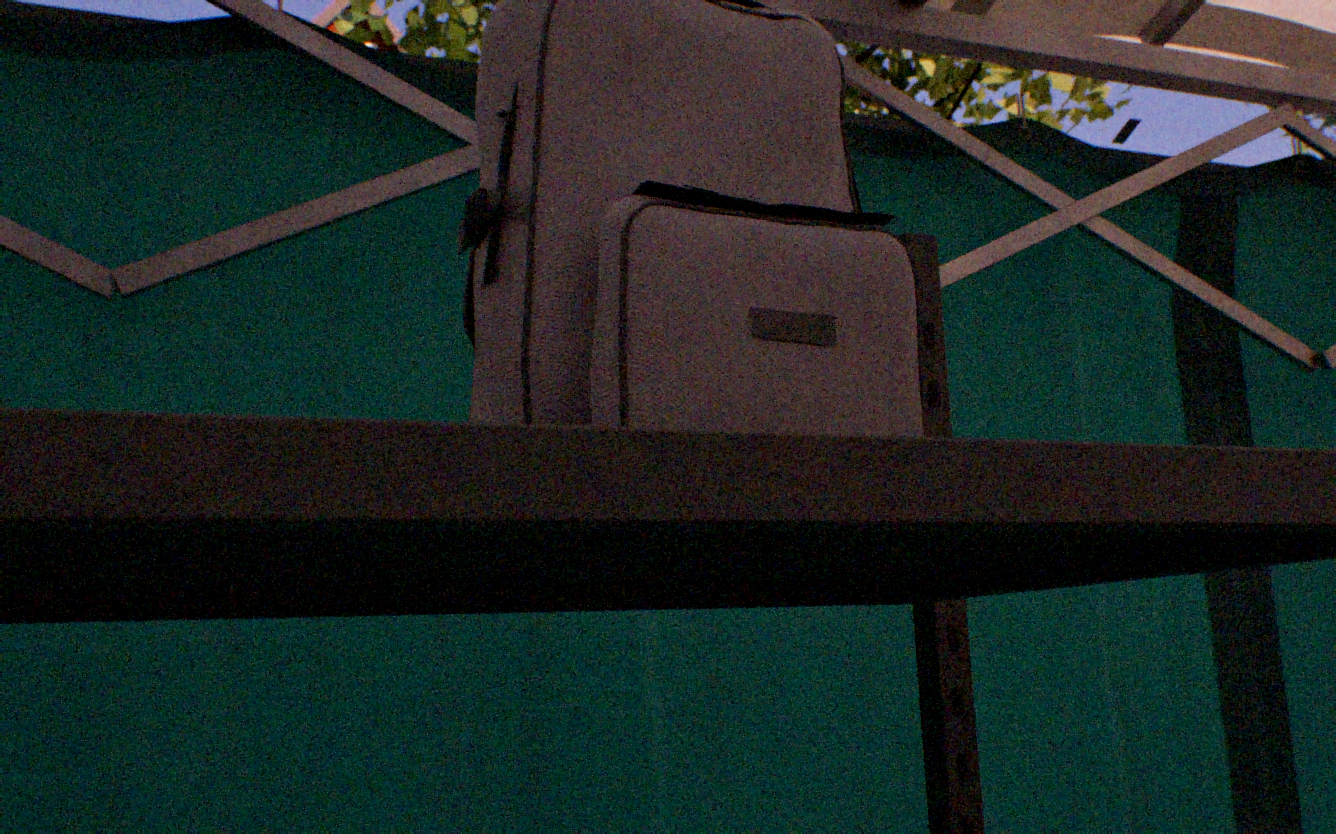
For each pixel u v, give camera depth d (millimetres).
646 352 699
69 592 814
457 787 1321
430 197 1408
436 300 1399
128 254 1266
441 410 1381
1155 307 1785
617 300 707
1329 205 1869
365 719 1290
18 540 525
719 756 1394
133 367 1246
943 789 1006
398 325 1376
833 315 751
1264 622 1729
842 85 903
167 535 528
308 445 359
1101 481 454
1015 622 1587
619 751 1353
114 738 1184
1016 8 1757
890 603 1025
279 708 1257
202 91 1316
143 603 831
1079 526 451
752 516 403
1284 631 1734
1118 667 1631
